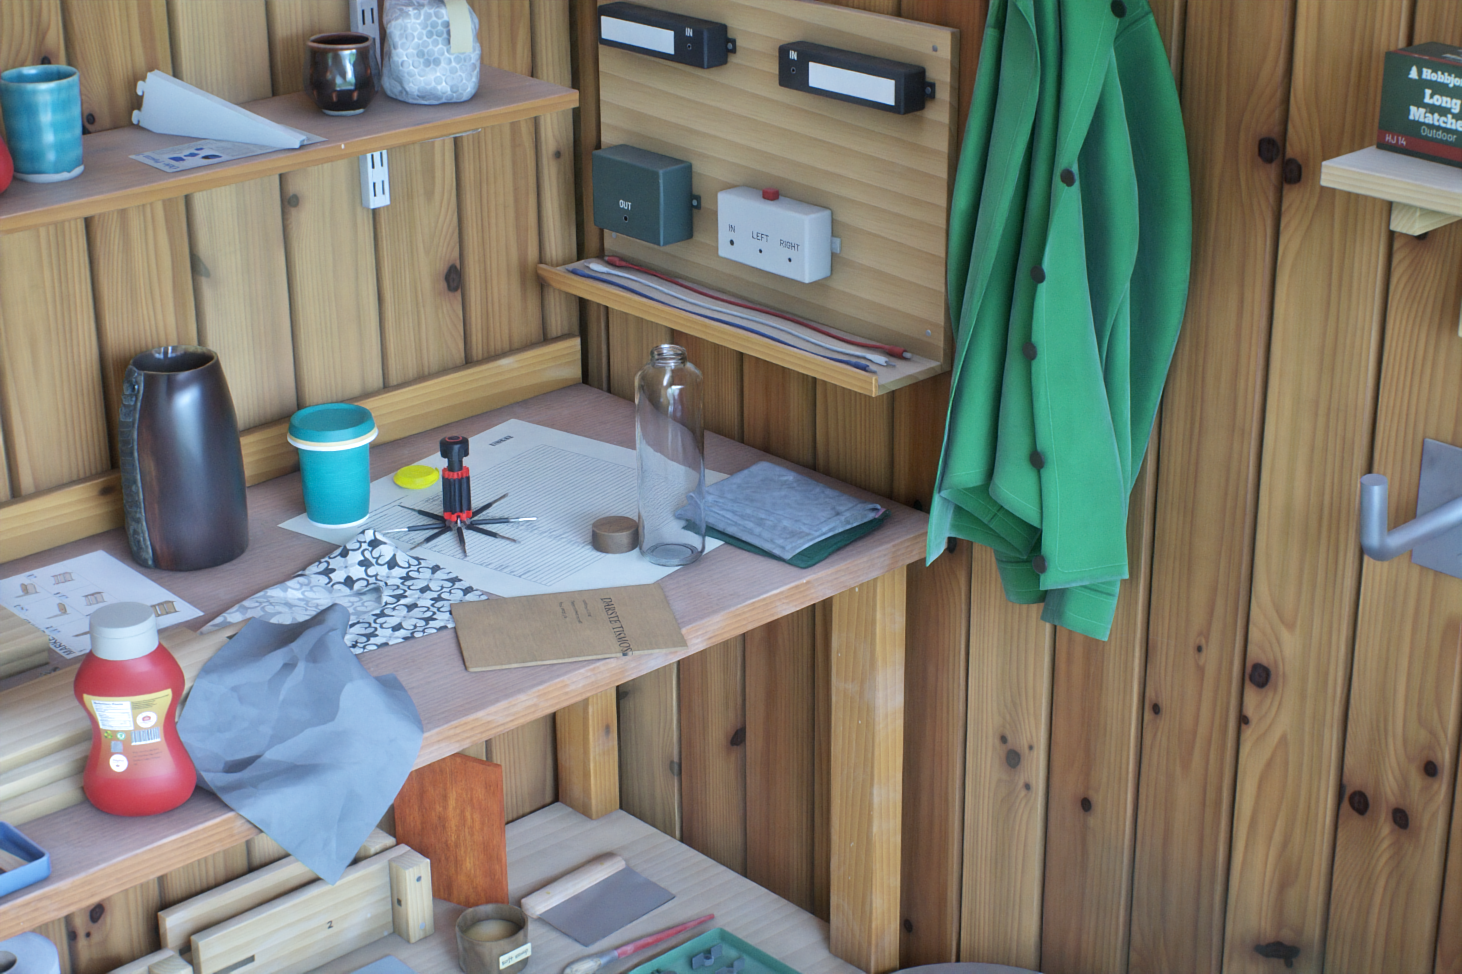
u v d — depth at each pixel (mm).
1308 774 2428
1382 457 2265
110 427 2664
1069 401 2321
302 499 2744
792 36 2654
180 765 2098
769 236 2706
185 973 2723
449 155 2866
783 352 2644
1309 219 2254
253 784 2156
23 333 2556
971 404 2376
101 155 2450
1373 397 2260
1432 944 2380
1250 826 2501
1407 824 2356
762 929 2965
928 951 2920
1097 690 2606
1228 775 2507
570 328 3067
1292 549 2368
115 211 2589
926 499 2717
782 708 2997
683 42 2731
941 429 2671
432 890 3035
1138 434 2446
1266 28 2233
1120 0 2210
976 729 2757
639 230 2849
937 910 2888
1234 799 2513
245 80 2653
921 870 2890
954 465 2392
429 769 2968
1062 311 2308
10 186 2351
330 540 2638
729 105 2756
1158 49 2276
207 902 2850
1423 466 2230
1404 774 2343
